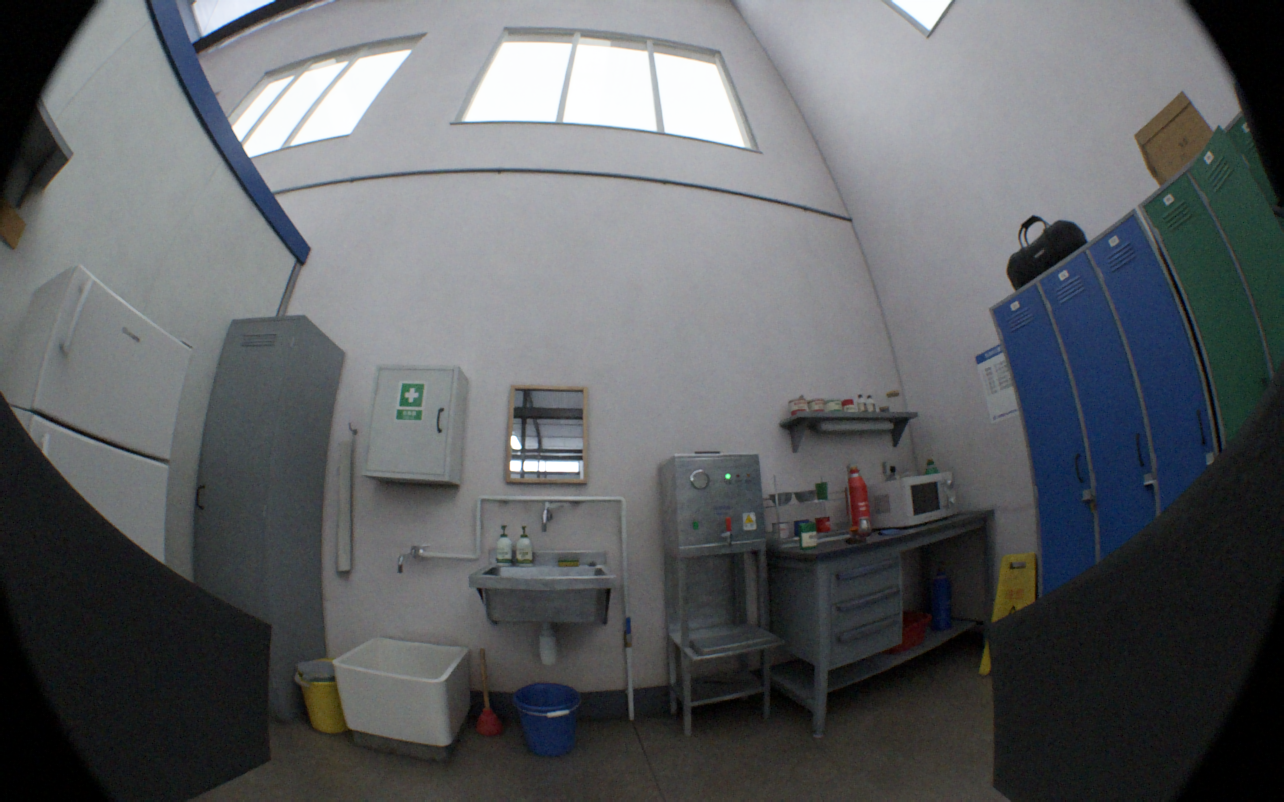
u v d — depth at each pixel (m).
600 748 1.258
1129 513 0.648
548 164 2.534
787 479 2.122
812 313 2.533
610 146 2.705
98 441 0.356
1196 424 0.388
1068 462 0.969
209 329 1.182
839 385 2.393
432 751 1.002
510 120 2.616
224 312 1.283
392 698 1.022
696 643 1.455
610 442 2.005
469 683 1.439
